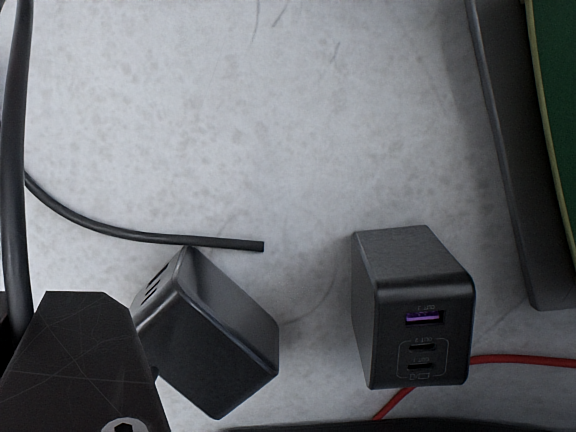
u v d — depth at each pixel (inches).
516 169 6.19
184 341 7.51
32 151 9.06
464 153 6.63
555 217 6.26
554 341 7.11
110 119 8.42
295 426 9.03
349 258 7.83
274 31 7.06
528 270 6.58
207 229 8.53
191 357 7.56
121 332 3.17
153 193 8.62
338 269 7.96
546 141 5.67
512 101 5.95
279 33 7.05
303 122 7.40
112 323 3.27
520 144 6.09
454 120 6.53
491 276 7.06
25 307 3.47
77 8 7.93
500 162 6.31
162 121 8.16
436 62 6.36
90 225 9.00
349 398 8.64
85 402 2.69
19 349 3.18
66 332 3.26
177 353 7.62
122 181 8.73
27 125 8.93
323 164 7.50
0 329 3.44
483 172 6.62
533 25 5.32
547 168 6.09
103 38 7.98
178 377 7.75
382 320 5.83
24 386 2.88
